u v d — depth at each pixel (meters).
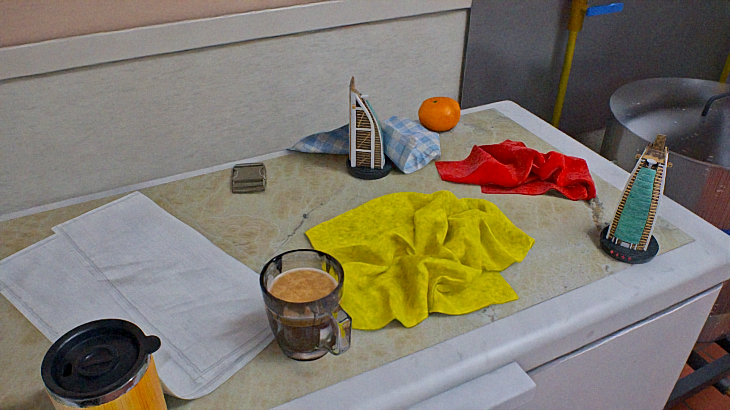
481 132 0.981
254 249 0.724
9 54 0.778
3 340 0.598
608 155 1.131
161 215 0.773
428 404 0.563
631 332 0.708
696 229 0.764
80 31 0.811
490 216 0.738
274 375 0.565
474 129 0.990
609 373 0.742
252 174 0.847
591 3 1.193
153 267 0.692
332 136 0.915
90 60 0.829
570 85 1.290
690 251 0.726
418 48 1.078
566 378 0.692
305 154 0.918
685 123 1.031
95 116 0.881
